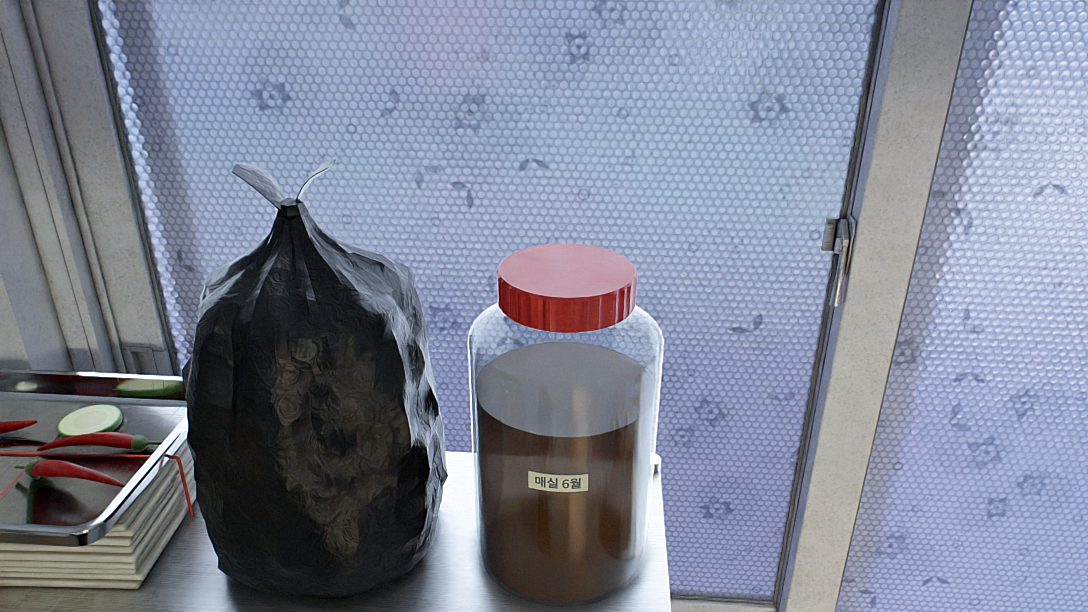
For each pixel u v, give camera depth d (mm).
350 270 678
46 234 933
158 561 779
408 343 701
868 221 859
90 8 869
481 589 750
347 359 641
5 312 911
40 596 739
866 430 973
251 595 742
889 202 848
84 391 893
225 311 633
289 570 699
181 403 885
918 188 839
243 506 679
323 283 649
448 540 808
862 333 917
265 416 637
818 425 985
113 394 892
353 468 673
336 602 735
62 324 986
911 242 865
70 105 910
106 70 898
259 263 656
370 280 689
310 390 644
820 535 1049
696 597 1175
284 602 734
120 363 1055
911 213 851
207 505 717
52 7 864
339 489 671
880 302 899
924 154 823
